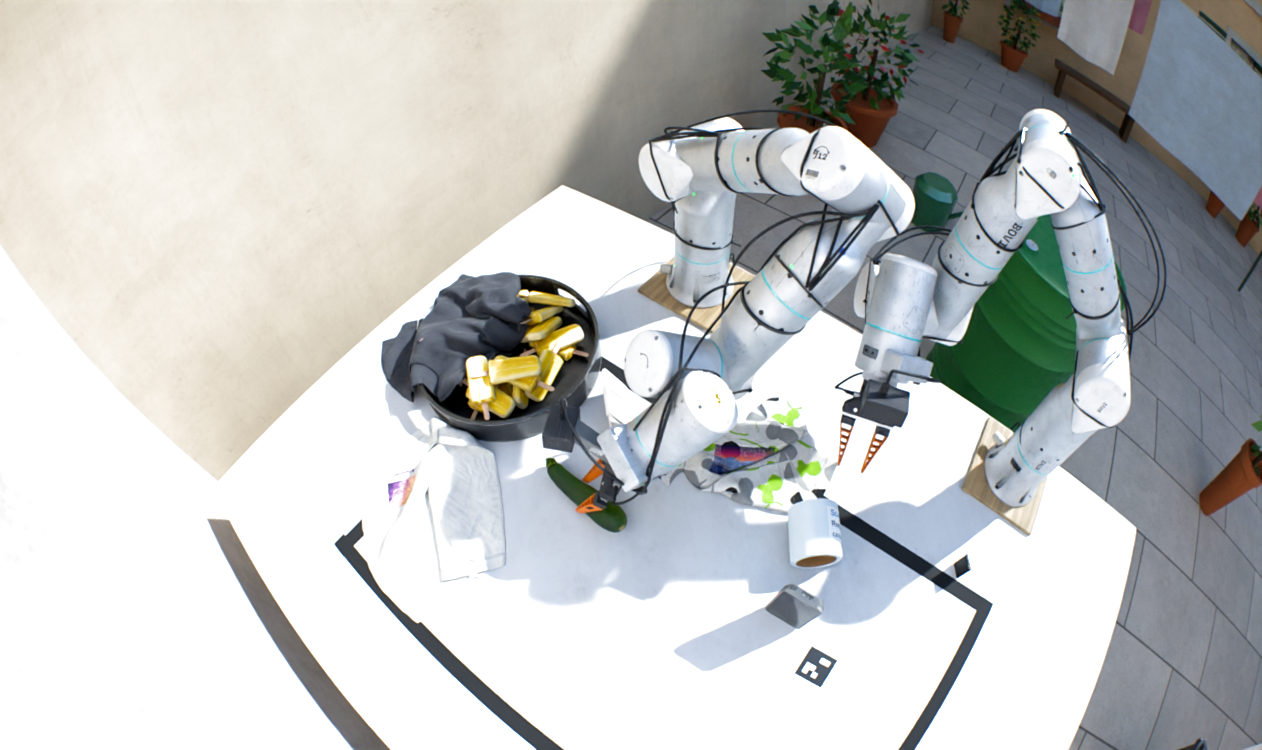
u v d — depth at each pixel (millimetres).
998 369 1566
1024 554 840
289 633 1076
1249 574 1093
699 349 819
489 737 755
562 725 768
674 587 901
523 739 753
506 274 1243
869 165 593
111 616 441
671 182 925
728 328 809
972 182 2960
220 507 1297
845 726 719
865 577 873
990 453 958
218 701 555
